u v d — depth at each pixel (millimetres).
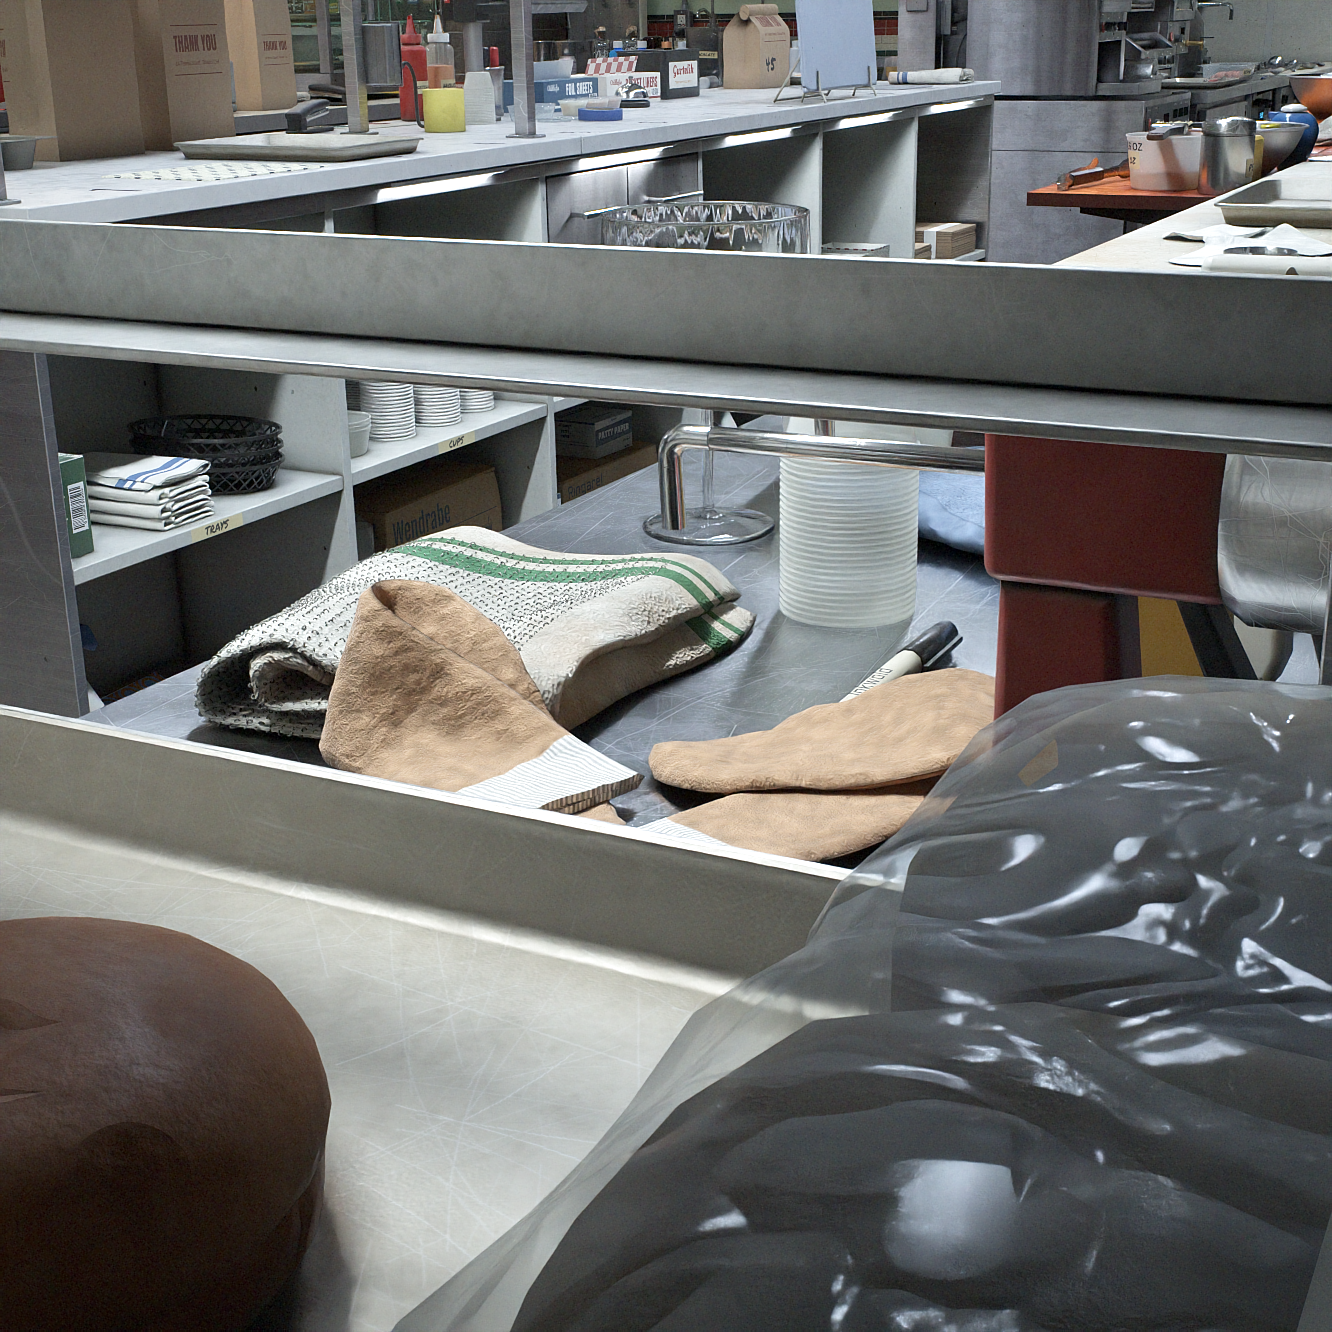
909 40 6426
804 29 4278
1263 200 2291
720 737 731
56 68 3004
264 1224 288
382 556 859
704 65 7370
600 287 391
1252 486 480
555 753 679
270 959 419
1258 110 7785
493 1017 393
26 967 307
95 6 3051
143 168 2883
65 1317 264
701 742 707
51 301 461
